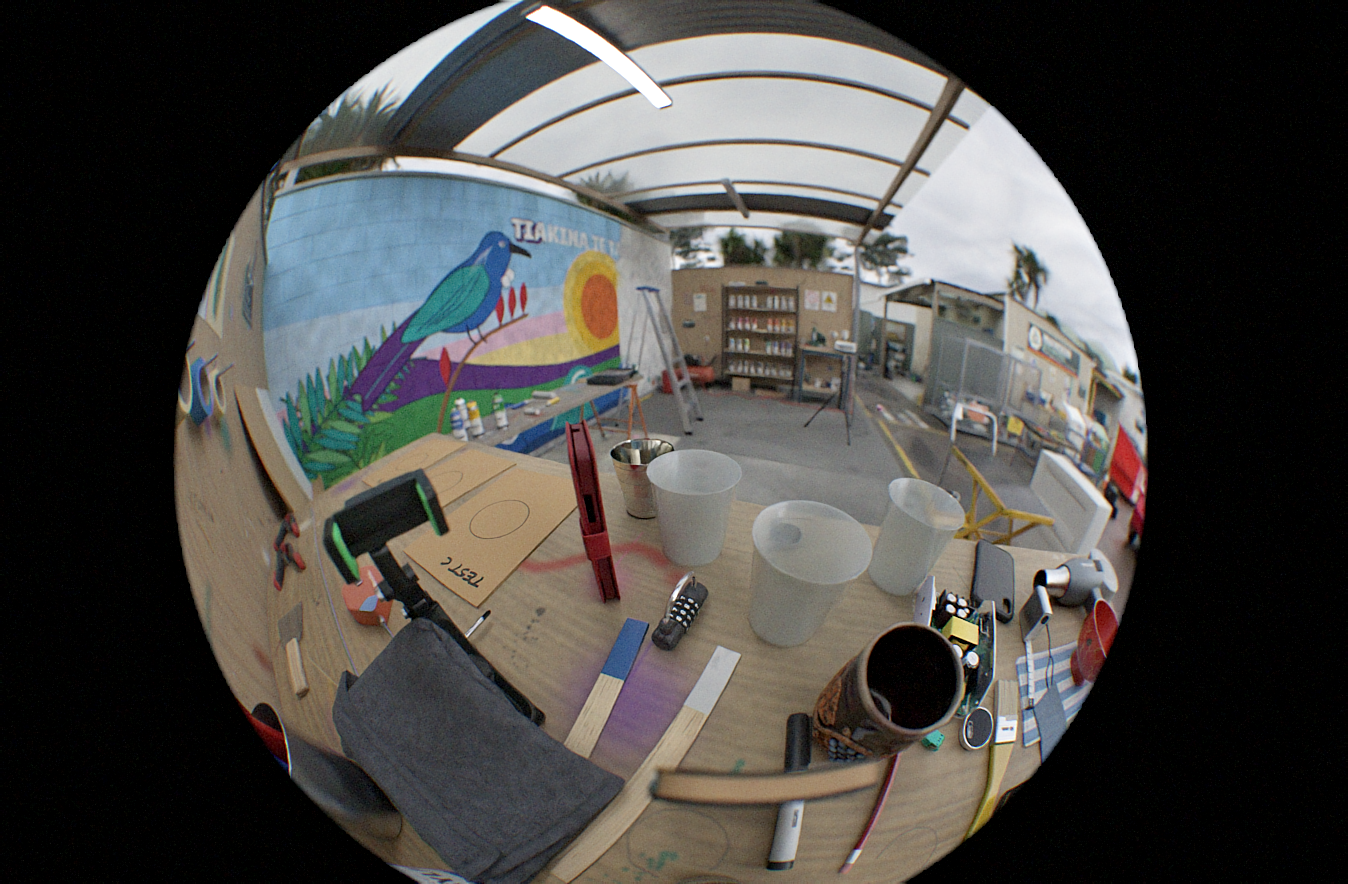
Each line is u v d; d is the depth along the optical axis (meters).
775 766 0.126
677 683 0.203
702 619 0.263
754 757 0.136
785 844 0.057
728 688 0.195
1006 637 0.130
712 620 0.261
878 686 0.154
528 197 1.825
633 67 0.524
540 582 0.307
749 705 0.178
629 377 2.608
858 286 3.394
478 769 0.094
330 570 0.255
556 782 0.102
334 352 0.931
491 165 1.365
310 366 0.794
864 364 7.961
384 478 0.533
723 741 0.153
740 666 0.213
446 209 1.244
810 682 0.186
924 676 0.116
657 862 0.060
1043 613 0.090
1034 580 0.145
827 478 2.202
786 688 0.186
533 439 2.707
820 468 2.363
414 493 0.132
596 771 0.115
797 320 3.903
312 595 0.199
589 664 0.219
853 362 3.954
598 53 0.372
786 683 0.191
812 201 2.294
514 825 0.065
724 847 0.069
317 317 0.741
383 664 0.117
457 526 0.387
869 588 0.265
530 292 2.262
